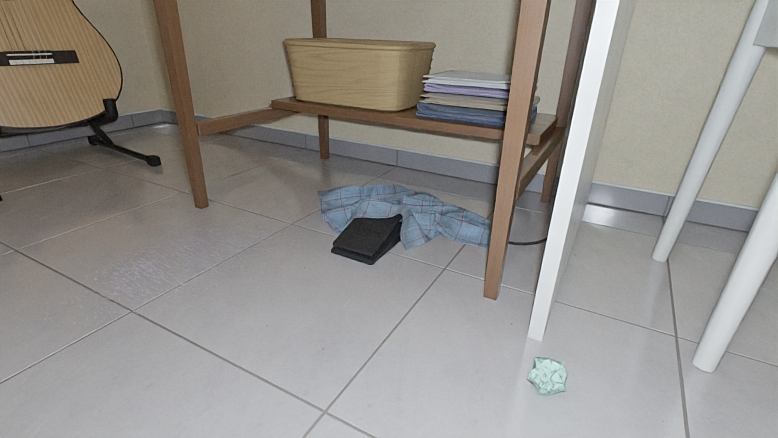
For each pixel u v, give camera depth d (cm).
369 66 81.9
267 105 129.7
